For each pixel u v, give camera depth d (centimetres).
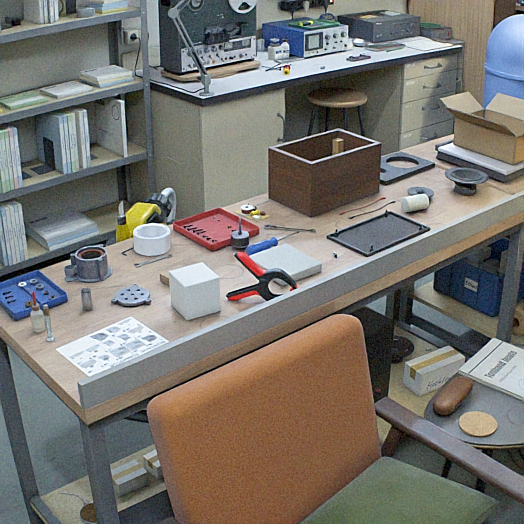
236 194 393.7
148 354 166.7
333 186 243.7
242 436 170.7
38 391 299.4
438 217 241.9
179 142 383.3
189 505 164.9
